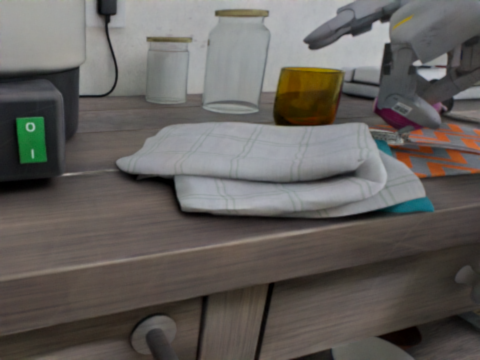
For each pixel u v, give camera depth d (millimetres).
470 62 334
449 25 302
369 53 976
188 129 399
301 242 264
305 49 916
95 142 462
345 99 820
